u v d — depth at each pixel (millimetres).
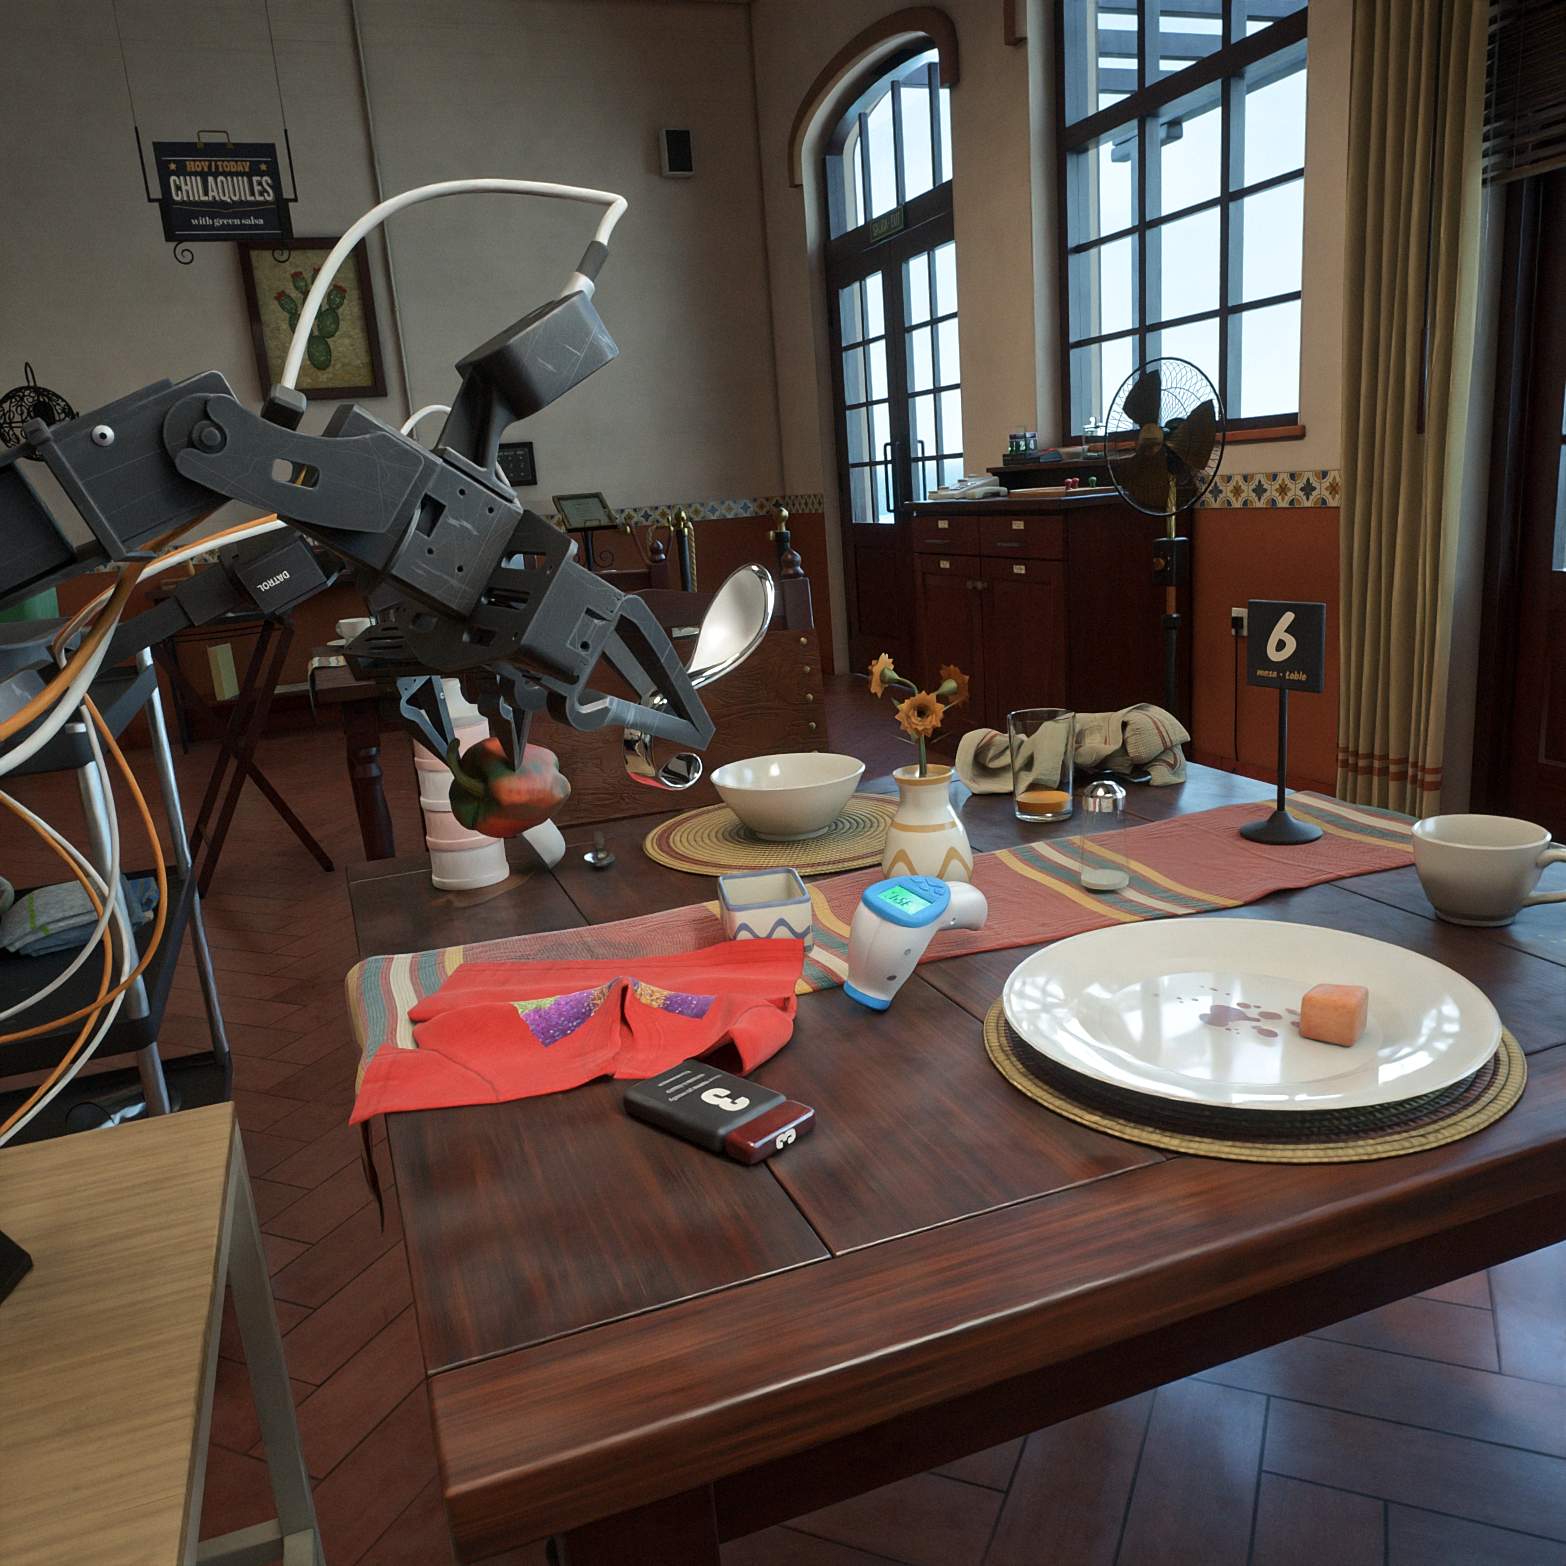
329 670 2881
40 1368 810
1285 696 1097
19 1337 843
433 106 6468
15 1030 1582
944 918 838
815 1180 635
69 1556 659
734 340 7245
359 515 424
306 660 6797
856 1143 667
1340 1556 1284
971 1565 1307
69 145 5969
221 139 6176
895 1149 658
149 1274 903
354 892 1177
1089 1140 652
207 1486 1495
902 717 945
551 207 6761
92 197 6042
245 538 840
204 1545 1236
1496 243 3161
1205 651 4199
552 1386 502
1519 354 3192
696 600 1740
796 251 6818
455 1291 567
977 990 849
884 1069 747
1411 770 3333
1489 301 3190
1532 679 3348
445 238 6612
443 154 6529
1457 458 3063
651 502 7269
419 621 527
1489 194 3123
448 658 460
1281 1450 1425
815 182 6624
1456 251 2994
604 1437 473
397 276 6570
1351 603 3442
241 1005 2977
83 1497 699
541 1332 535
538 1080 762
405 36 6360
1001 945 920
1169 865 1071
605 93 6739
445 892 1155
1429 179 3037
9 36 5807
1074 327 4822
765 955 913
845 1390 503
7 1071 1490
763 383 7354
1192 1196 596
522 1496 462
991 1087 715
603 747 1734
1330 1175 604
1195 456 3379
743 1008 777
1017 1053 744
